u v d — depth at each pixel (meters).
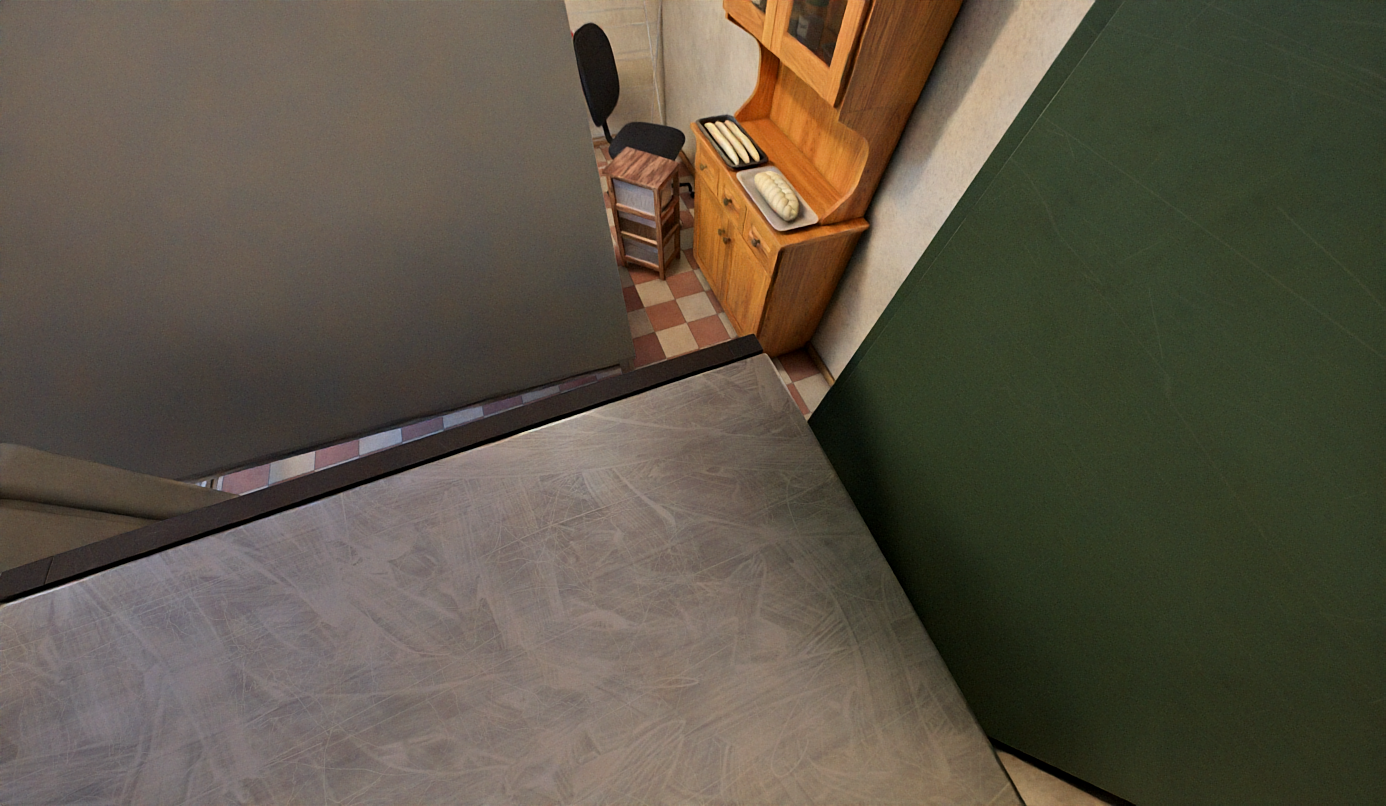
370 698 0.244
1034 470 0.261
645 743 0.242
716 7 1.878
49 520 0.324
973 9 0.887
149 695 0.236
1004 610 0.326
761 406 0.365
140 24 0.356
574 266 0.801
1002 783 0.241
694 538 0.305
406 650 0.258
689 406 0.360
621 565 0.293
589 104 2.040
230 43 0.387
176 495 0.425
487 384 1.030
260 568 0.275
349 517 0.296
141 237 0.496
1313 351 0.138
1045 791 0.326
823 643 0.275
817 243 1.418
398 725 0.238
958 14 0.920
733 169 1.528
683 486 0.324
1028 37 0.811
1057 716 0.306
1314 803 0.175
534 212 0.669
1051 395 0.234
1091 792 0.305
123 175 0.440
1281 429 0.151
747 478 0.331
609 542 0.300
